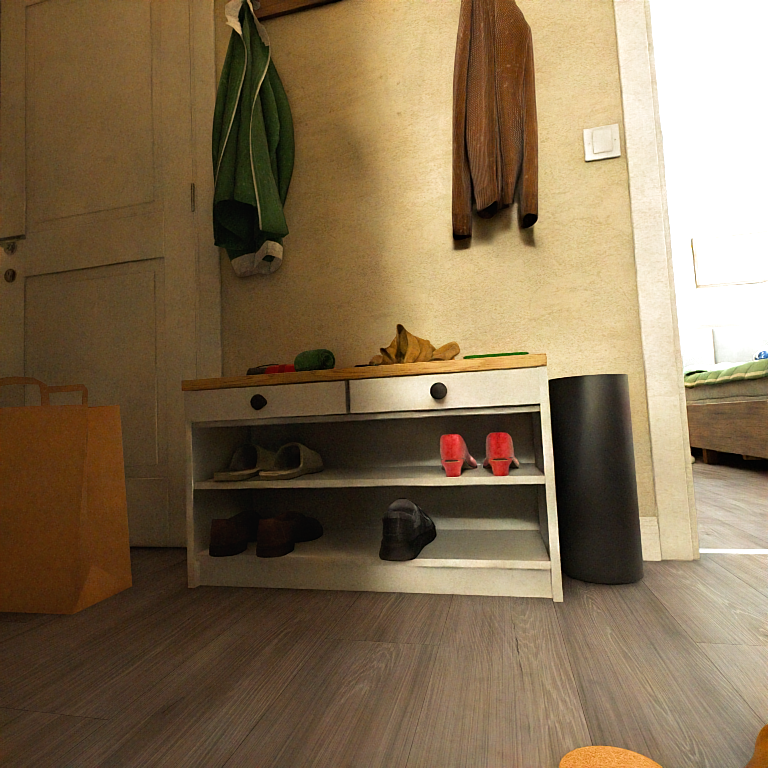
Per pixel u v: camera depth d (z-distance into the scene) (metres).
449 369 1.000
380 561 1.027
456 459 0.996
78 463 1.040
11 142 1.735
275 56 1.498
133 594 1.096
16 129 1.733
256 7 1.502
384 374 1.031
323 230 1.429
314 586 1.073
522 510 1.225
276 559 1.082
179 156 1.565
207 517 1.185
